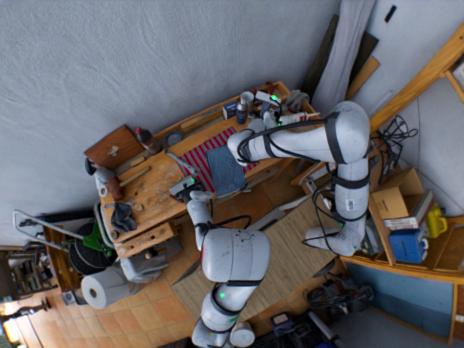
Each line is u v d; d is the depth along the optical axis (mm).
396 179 655
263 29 622
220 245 238
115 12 299
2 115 242
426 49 328
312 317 1192
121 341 1231
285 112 947
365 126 227
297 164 1772
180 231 1616
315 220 782
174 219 1181
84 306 1331
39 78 291
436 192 586
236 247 240
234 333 1162
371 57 689
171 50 550
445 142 449
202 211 616
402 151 800
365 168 309
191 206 633
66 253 1008
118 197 787
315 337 942
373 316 972
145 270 915
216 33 563
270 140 360
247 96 959
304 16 594
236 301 284
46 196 772
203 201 657
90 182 992
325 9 560
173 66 628
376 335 738
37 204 752
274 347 1055
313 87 1124
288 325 1149
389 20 421
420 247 479
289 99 904
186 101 874
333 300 1182
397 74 593
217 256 228
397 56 525
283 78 1066
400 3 286
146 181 863
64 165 705
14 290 647
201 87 831
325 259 728
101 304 689
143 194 845
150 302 1412
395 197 600
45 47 231
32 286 1059
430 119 507
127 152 897
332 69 811
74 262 927
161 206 828
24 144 414
